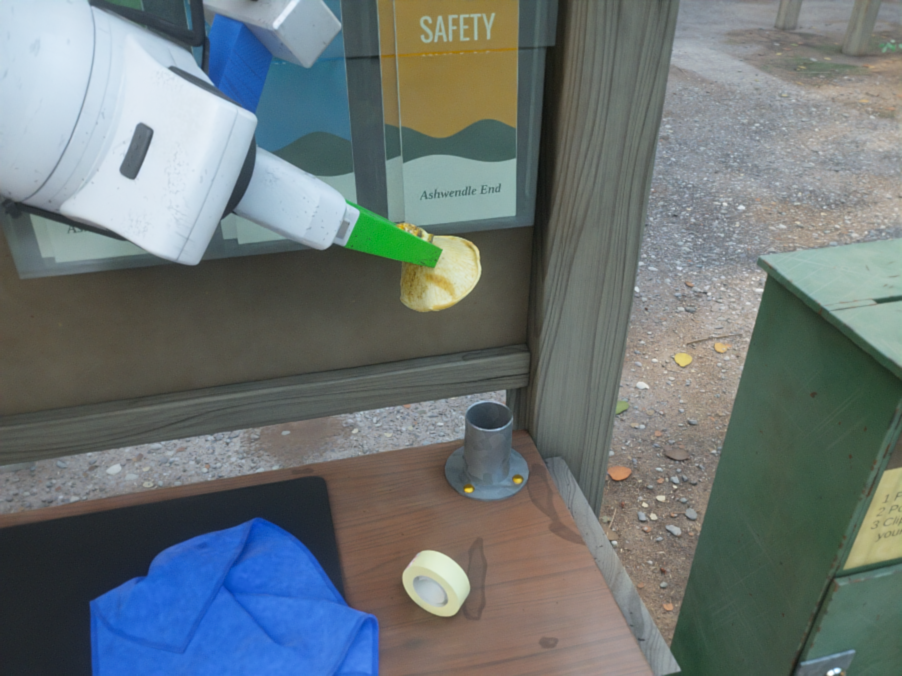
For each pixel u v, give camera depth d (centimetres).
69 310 68.3
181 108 28.3
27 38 27.4
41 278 66.2
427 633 64.4
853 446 77.7
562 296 76.2
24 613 65.4
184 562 66.6
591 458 89.7
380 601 67.1
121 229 29.4
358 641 63.2
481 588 68.3
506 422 78.7
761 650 99.1
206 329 72.7
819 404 81.9
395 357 79.8
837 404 79.2
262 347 75.2
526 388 85.3
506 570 70.0
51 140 28.5
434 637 64.1
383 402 80.2
